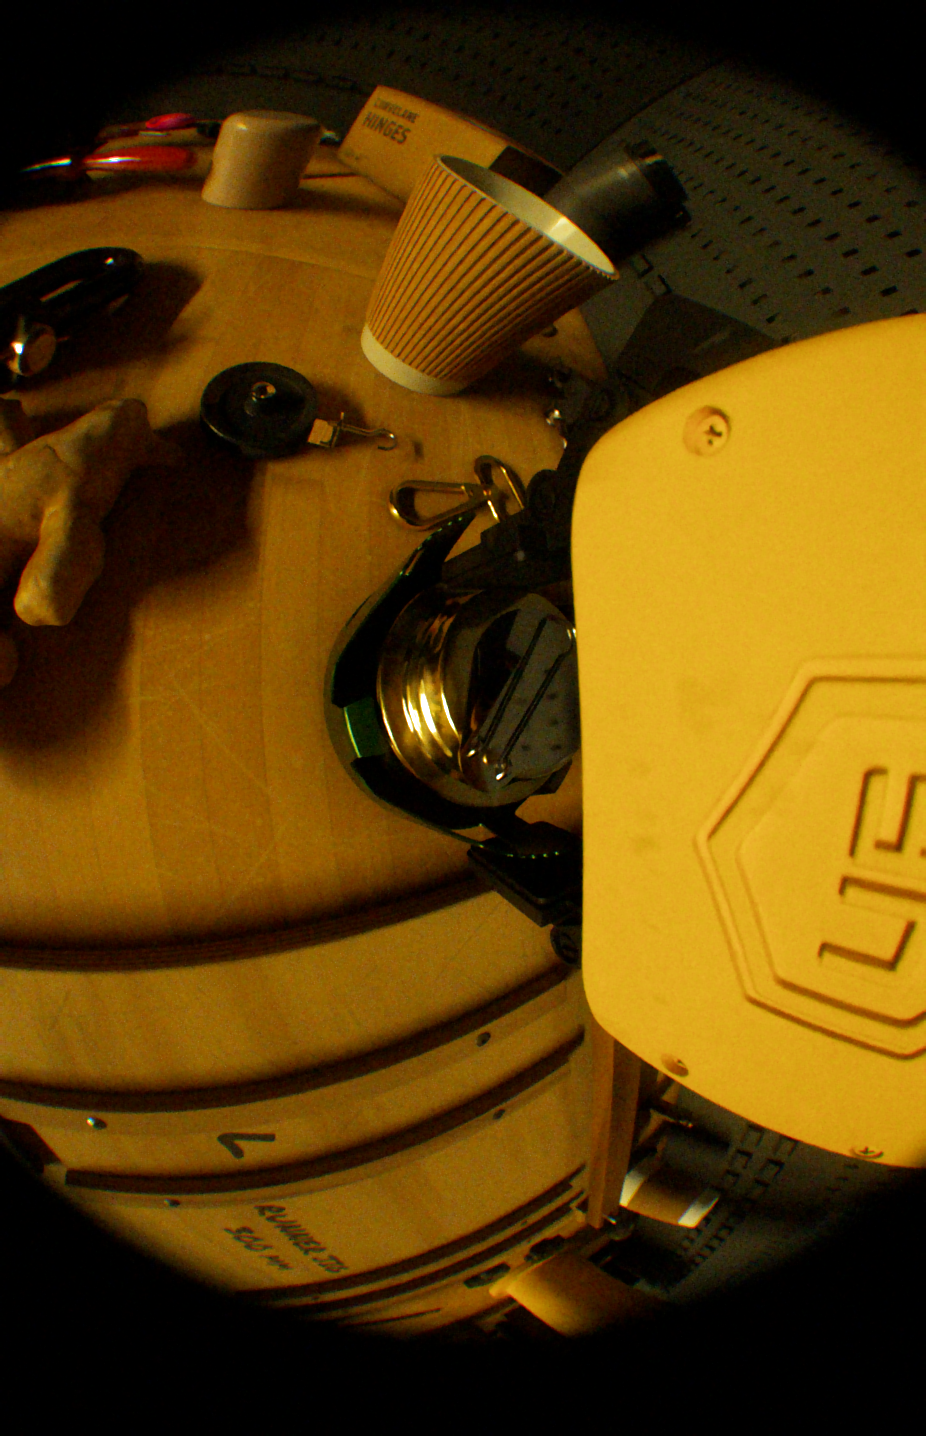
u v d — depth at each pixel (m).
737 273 0.180
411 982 0.112
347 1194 0.063
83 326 0.079
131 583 0.100
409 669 0.110
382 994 0.105
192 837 0.100
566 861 0.101
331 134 0.169
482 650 0.105
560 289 0.112
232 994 0.080
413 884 0.138
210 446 0.120
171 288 0.105
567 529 0.068
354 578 0.148
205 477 0.118
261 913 0.106
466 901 0.130
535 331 0.146
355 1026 0.097
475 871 0.110
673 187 0.147
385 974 0.108
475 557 0.093
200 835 0.102
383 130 0.143
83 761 0.083
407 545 0.163
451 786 0.113
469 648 0.103
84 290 0.061
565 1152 0.123
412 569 0.130
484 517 0.190
